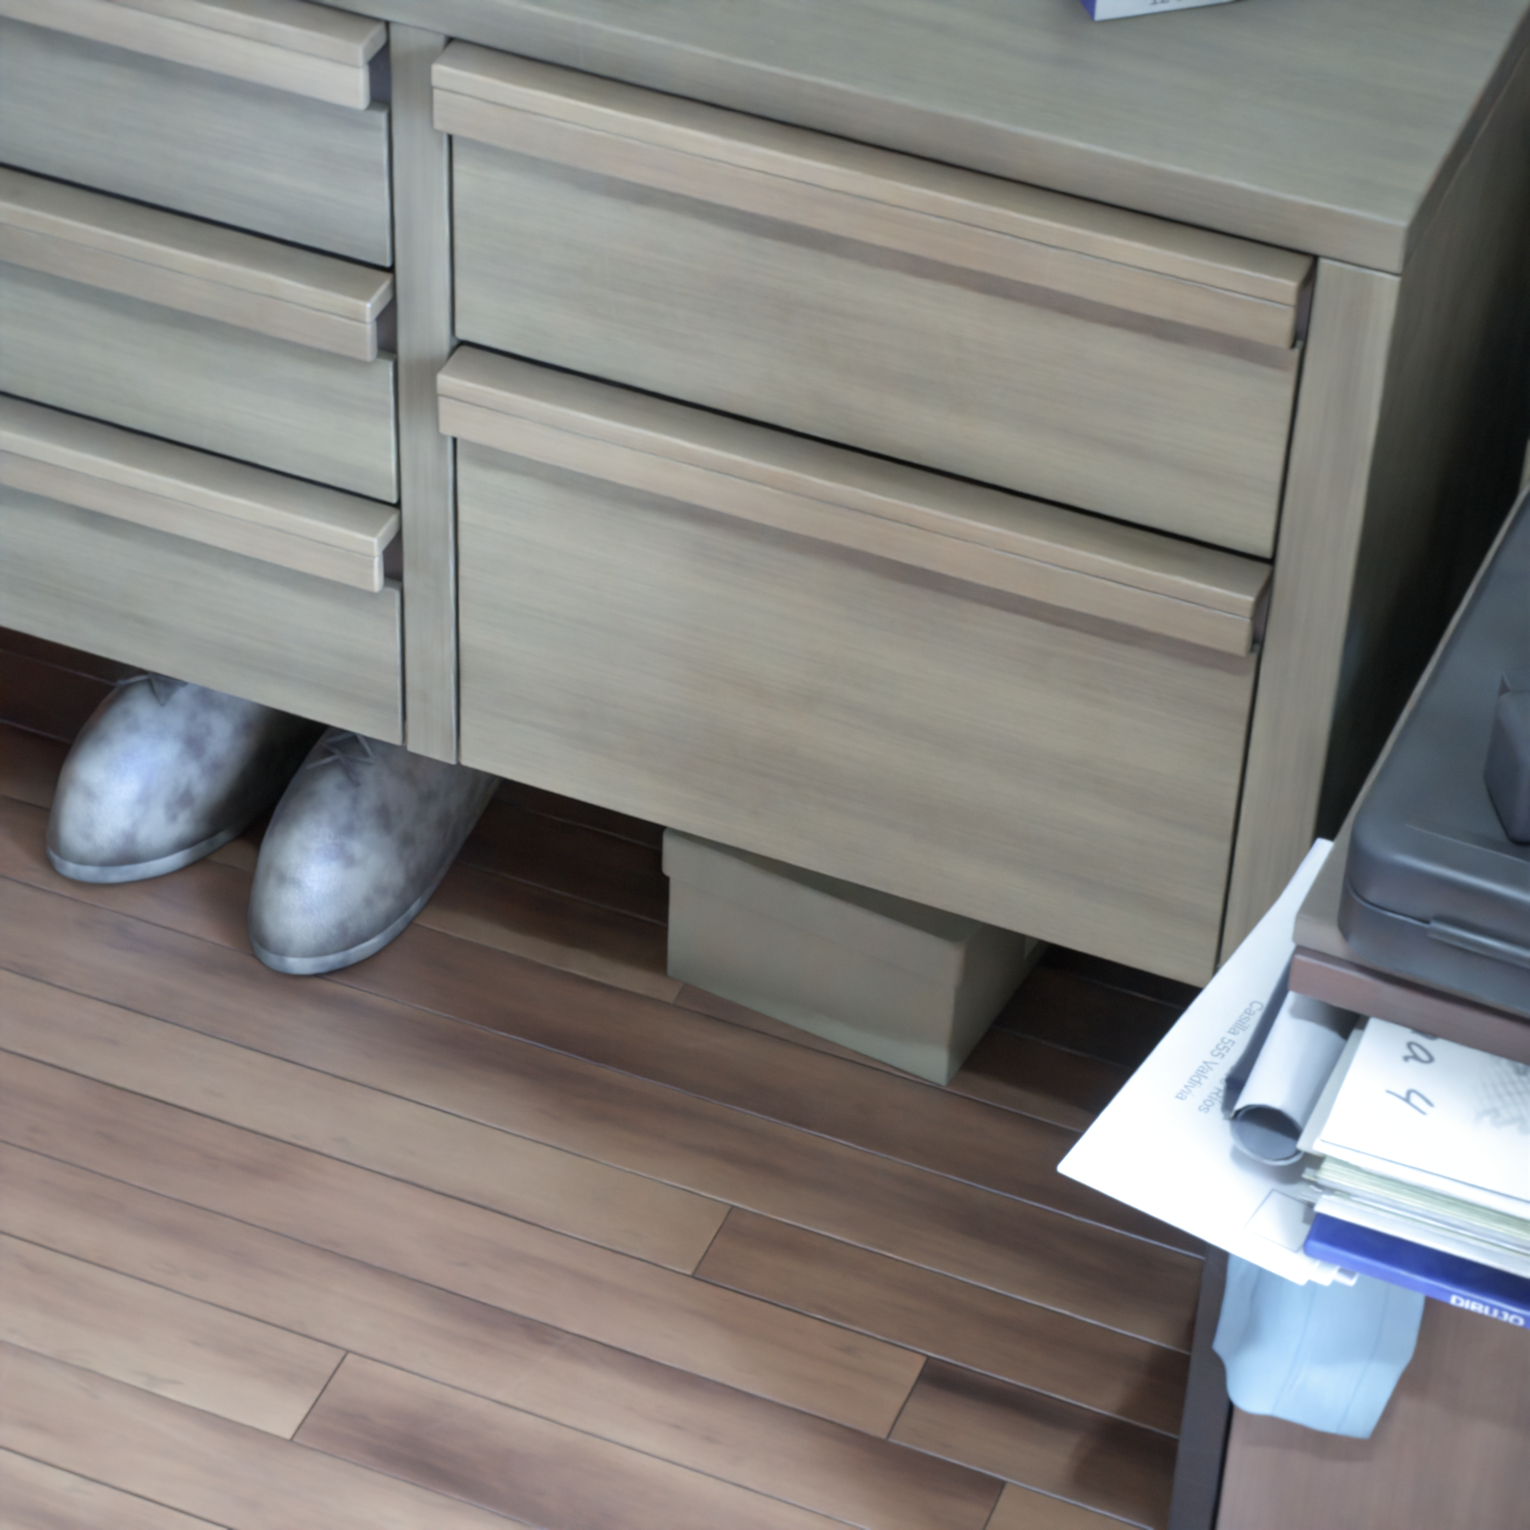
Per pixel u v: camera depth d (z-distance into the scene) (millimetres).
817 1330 2333
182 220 2085
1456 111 1879
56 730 2688
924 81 1885
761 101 1903
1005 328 1928
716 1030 2505
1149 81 1891
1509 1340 1813
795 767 2134
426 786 2543
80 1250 2362
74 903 2570
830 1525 2233
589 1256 2369
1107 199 1862
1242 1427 1908
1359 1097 1689
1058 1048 2506
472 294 2037
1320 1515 1921
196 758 2566
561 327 2028
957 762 2091
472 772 2595
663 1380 2304
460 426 2060
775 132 1907
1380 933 1679
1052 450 1958
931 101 1873
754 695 2117
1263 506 1931
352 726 2239
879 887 2160
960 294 1927
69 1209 2384
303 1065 2475
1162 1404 2302
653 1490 2247
